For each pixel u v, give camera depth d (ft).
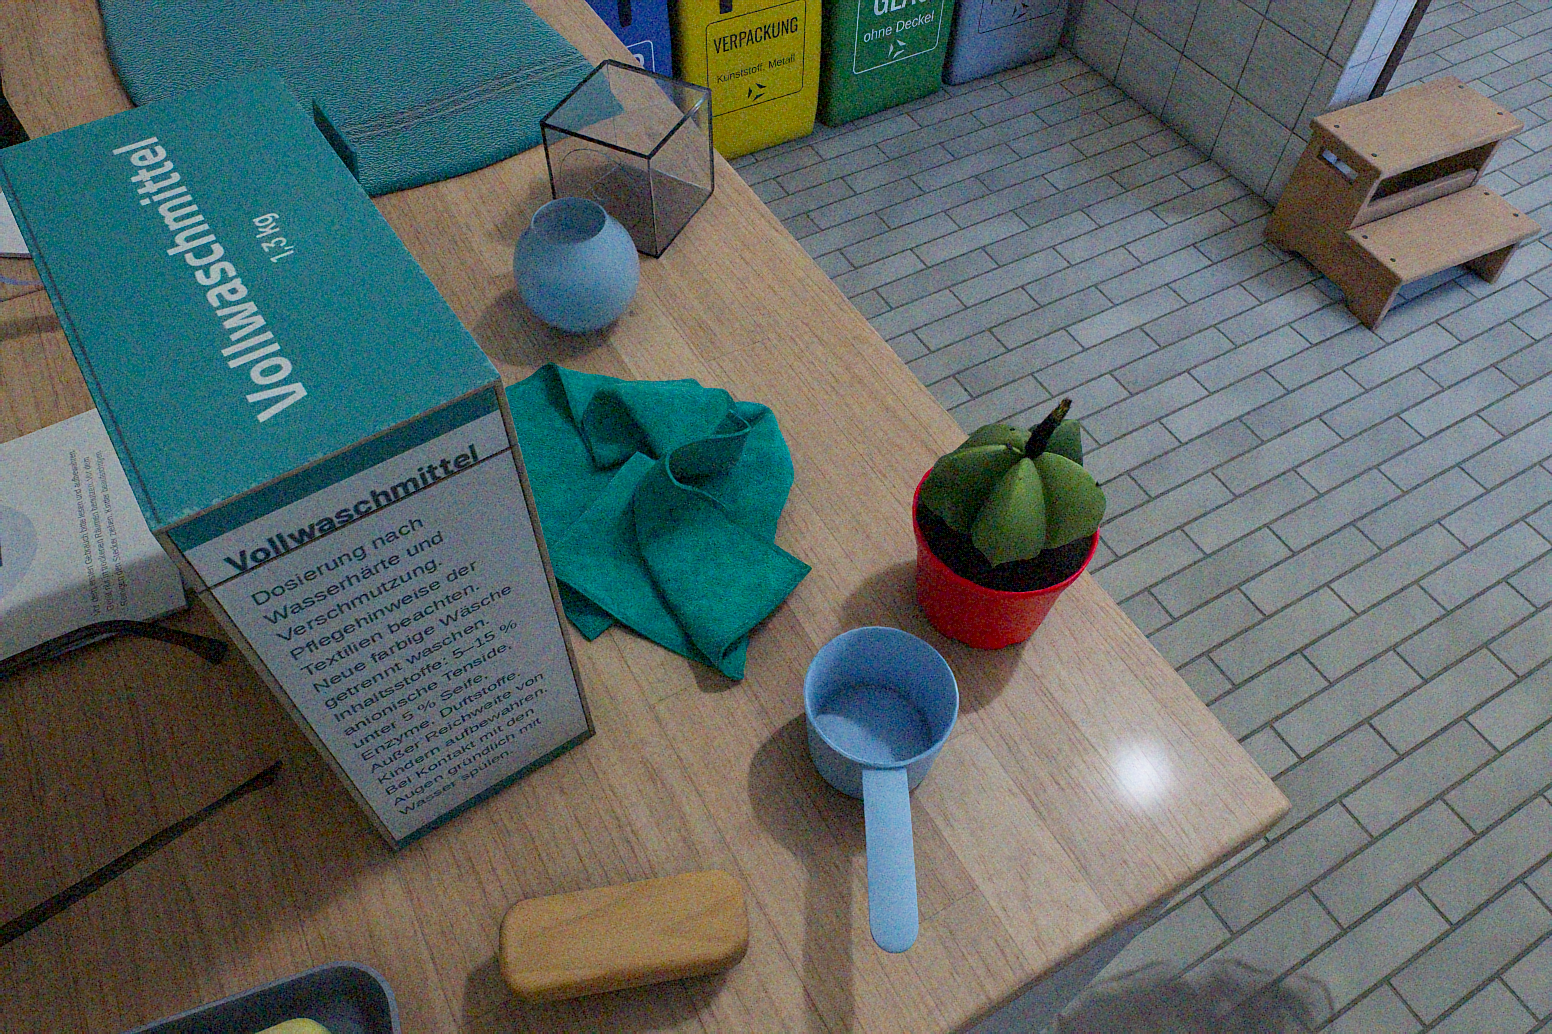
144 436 0.961
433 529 1.103
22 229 1.124
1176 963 4.284
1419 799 4.709
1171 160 7.423
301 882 1.493
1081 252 6.833
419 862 1.513
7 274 2.213
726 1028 1.393
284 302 1.066
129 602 1.725
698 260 2.276
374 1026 1.362
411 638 1.205
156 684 1.669
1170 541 5.508
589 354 2.107
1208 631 5.195
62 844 1.519
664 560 1.773
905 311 6.483
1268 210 7.117
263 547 0.985
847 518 1.882
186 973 1.421
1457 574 5.418
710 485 1.831
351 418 0.978
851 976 1.433
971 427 5.943
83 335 1.034
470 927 1.462
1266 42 6.697
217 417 0.976
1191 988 4.229
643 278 2.240
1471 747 4.859
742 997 1.415
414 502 1.060
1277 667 5.085
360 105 2.564
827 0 6.893
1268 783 1.605
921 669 1.593
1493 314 6.559
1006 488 1.444
